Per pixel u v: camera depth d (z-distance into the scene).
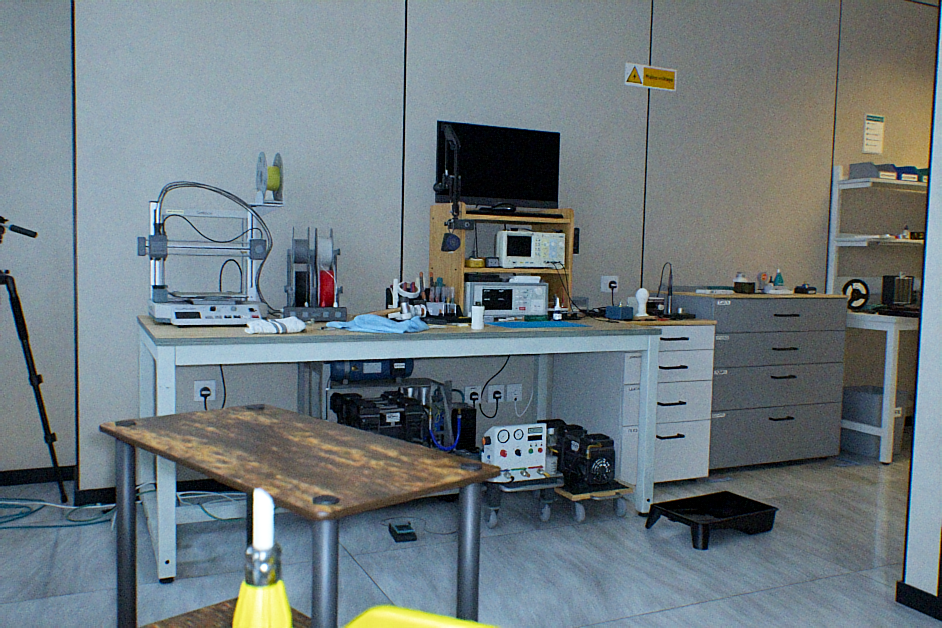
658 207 4.307
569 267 3.623
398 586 2.521
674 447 3.686
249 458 1.092
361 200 3.622
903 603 2.469
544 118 3.980
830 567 2.766
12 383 3.467
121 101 3.185
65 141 3.483
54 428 3.548
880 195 5.005
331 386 3.387
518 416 3.985
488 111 3.851
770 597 2.505
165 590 2.451
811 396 4.159
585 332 3.062
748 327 3.946
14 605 2.324
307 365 3.409
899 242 4.757
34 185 3.447
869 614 2.400
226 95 3.349
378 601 2.409
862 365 5.049
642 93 4.211
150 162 3.246
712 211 4.462
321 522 0.898
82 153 3.141
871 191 4.969
